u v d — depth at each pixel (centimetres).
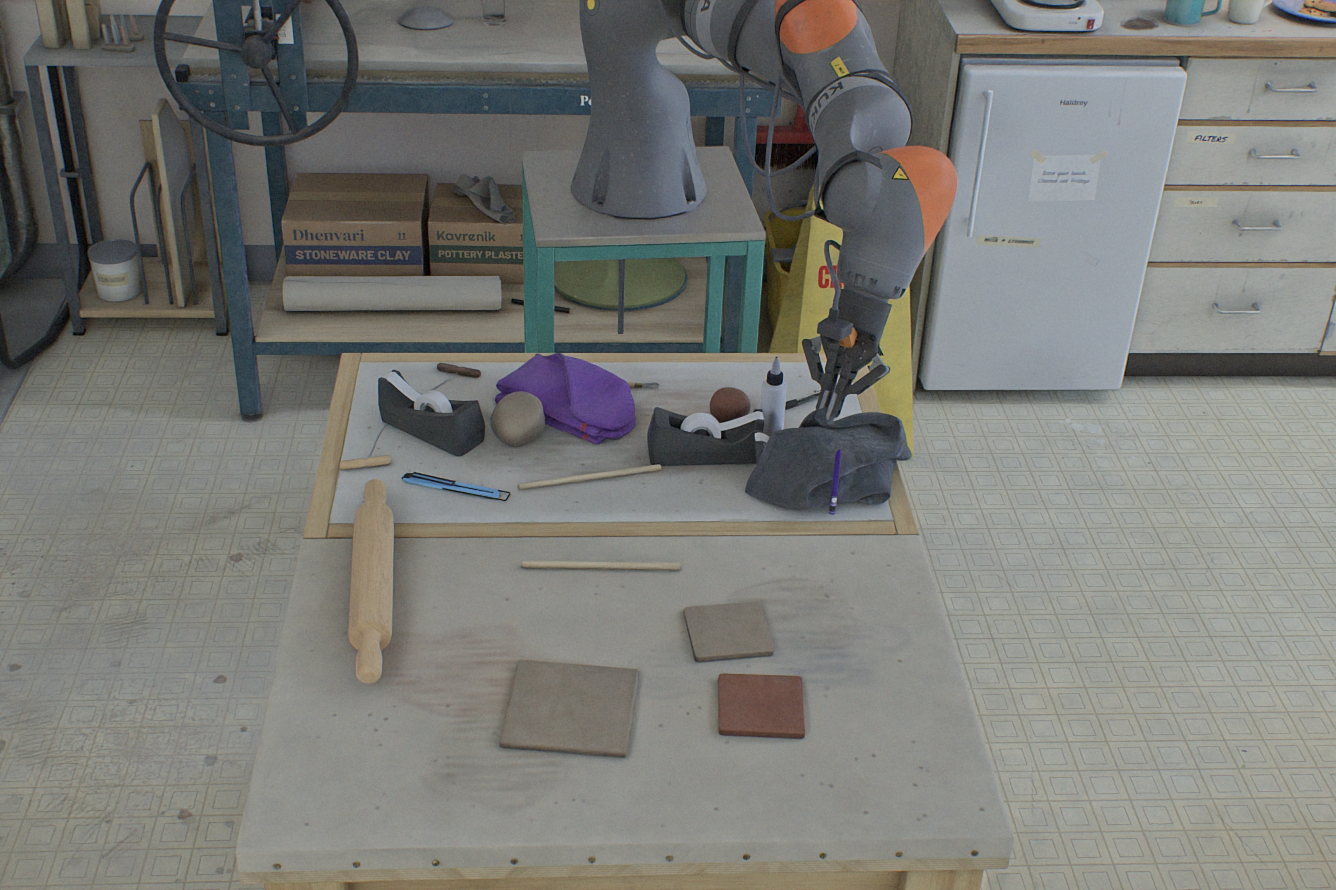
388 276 384.3
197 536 347.6
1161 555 353.4
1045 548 354.1
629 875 173.2
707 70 352.3
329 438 232.0
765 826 173.1
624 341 379.9
